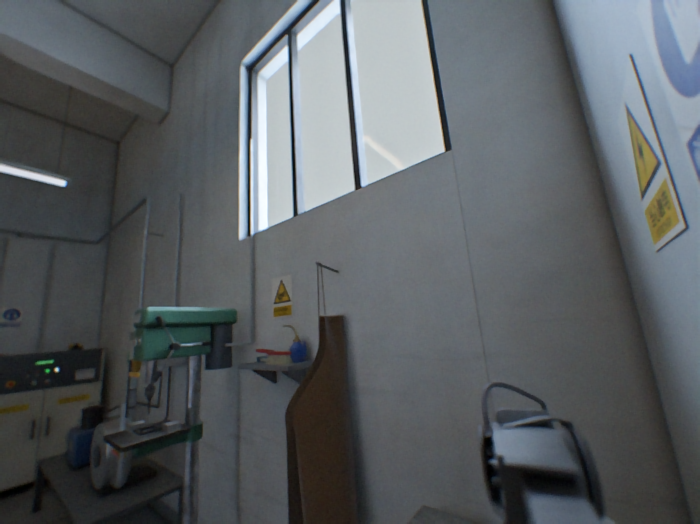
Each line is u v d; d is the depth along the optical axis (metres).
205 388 2.097
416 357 1.134
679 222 0.345
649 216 0.458
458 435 1.006
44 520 2.325
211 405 2.021
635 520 0.723
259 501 1.600
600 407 0.789
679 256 0.378
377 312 1.268
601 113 0.641
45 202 3.847
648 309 0.629
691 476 0.577
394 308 1.219
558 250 0.890
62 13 2.669
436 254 1.132
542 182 0.937
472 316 1.023
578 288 0.849
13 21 2.394
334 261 1.460
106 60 2.887
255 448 1.673
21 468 2.784
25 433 2.845
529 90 0.992
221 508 1.811
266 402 1.659
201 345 1.574
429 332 1.113
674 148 0.319
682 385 0.499
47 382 3.034
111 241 4.244
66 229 3.964
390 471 1.145
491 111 1.064
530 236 0.941
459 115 1.139
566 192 0.894
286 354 1.367
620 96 0.471
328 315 1.443
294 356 1.427
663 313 0.517
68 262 3.919
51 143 4.000
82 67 2.718
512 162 1.000
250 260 1.886
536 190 0.945
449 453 1.017
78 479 2.121
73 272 3.941
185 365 2.333
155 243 3.084
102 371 3.400
